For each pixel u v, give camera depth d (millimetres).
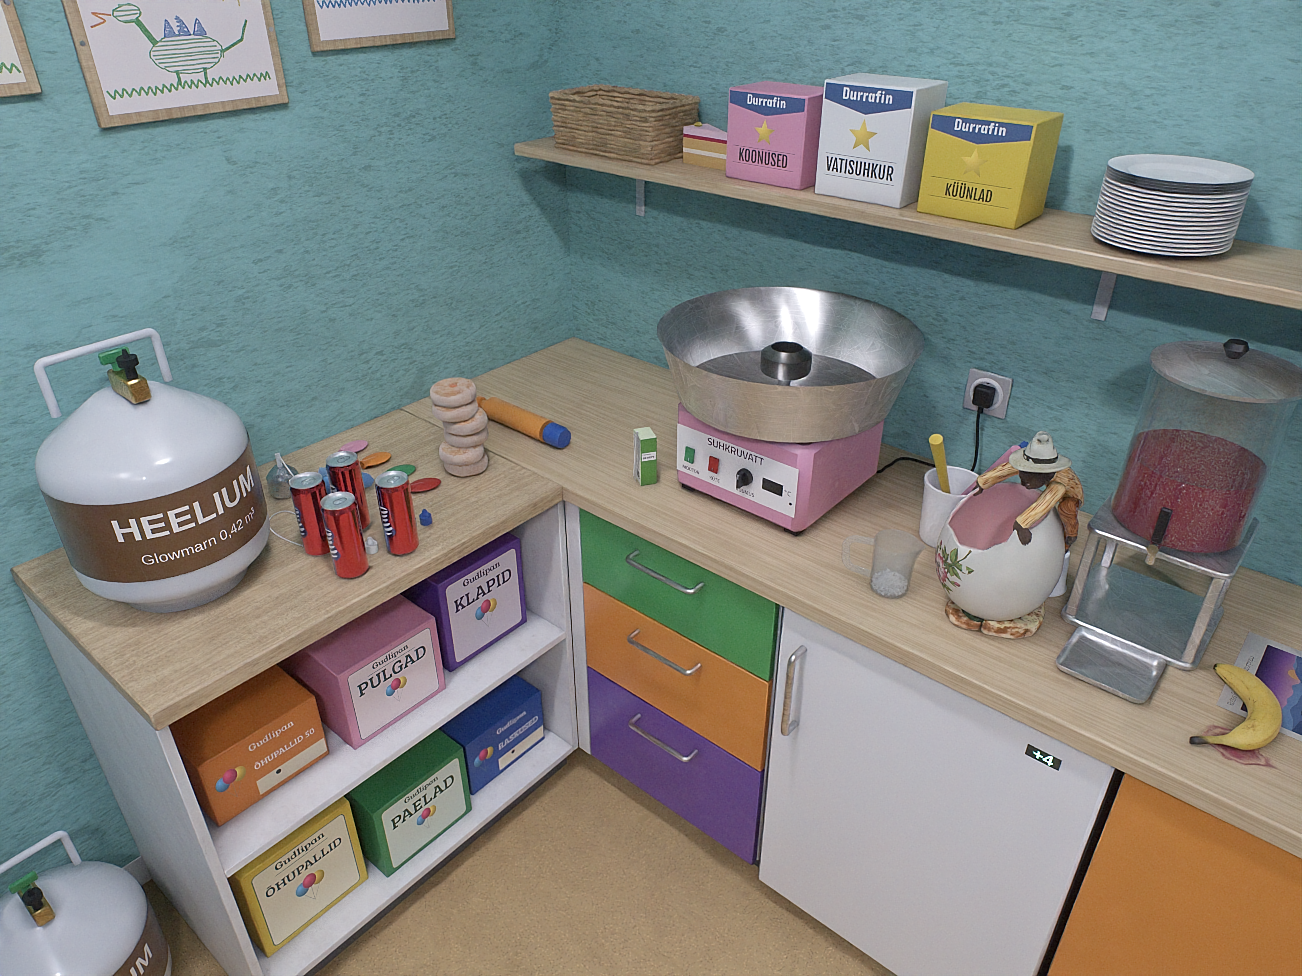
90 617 1473
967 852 1522
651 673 1916
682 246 2127
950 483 1654
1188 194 1262
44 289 1488
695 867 2059
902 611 1483
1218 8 1310
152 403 1370
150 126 1526
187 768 1567
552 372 2291
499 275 2223
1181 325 1505
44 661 1692
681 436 1735
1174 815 1240
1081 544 1645
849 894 1775
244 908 1714
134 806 1765
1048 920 1465
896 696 1487
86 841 1883
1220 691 1326
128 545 1353
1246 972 1264
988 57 1535
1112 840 1322
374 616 1786
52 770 1775
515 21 2011
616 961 1871
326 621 1477
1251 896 1213
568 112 1934
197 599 1487
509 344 2326
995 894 1518
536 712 2178
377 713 1752
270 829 1588
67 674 1658
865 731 1566
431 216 2014
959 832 1516
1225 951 1273
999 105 1554
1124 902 1352
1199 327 1489
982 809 1463
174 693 1325
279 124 1690
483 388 2211
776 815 1827
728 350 1871
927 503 1609
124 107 1475
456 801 2005
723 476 1704
